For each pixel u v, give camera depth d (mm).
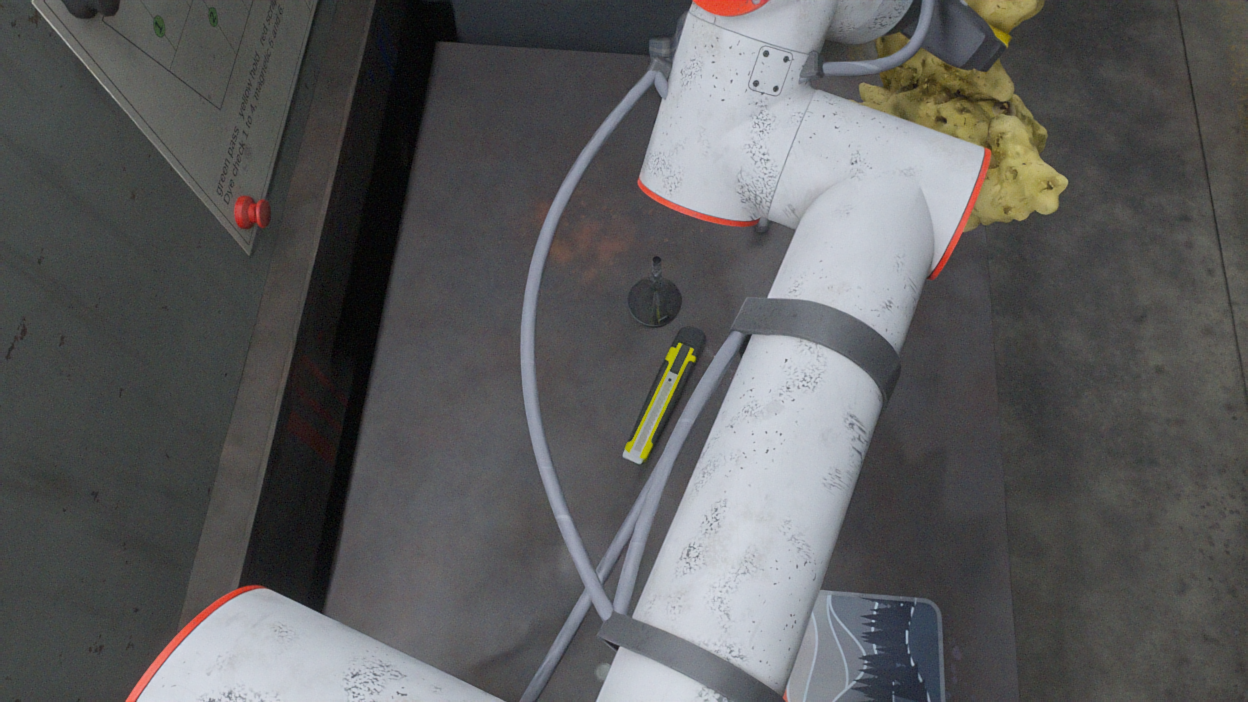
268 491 739
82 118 541
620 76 1172
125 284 597
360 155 1109
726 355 455
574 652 911
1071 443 1879
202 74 671
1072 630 1742
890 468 984
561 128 1142
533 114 1149
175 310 660
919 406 1010
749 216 527
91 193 555
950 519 964
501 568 941
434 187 1109
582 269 1069
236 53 720
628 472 980
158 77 615
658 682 369
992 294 2003
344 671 362
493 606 927
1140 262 2036
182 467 686
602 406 1007
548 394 1012
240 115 734
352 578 936
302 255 815
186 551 701
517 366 1024
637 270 1069
